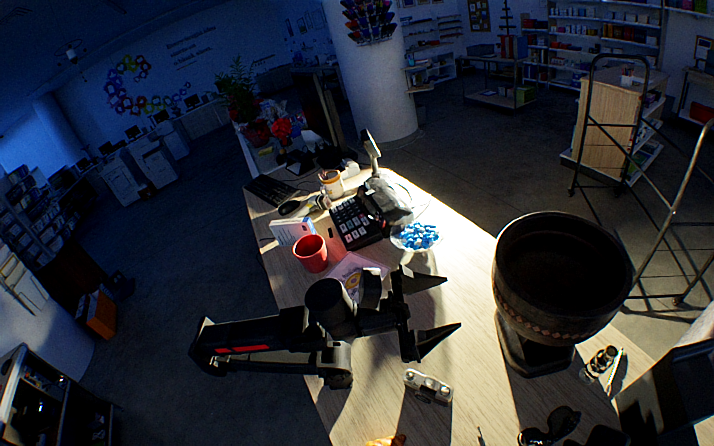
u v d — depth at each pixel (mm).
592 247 447
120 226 4371
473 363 570
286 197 1321
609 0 2530
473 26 5465
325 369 518
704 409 188
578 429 390
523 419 446
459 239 872
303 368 523
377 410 545
